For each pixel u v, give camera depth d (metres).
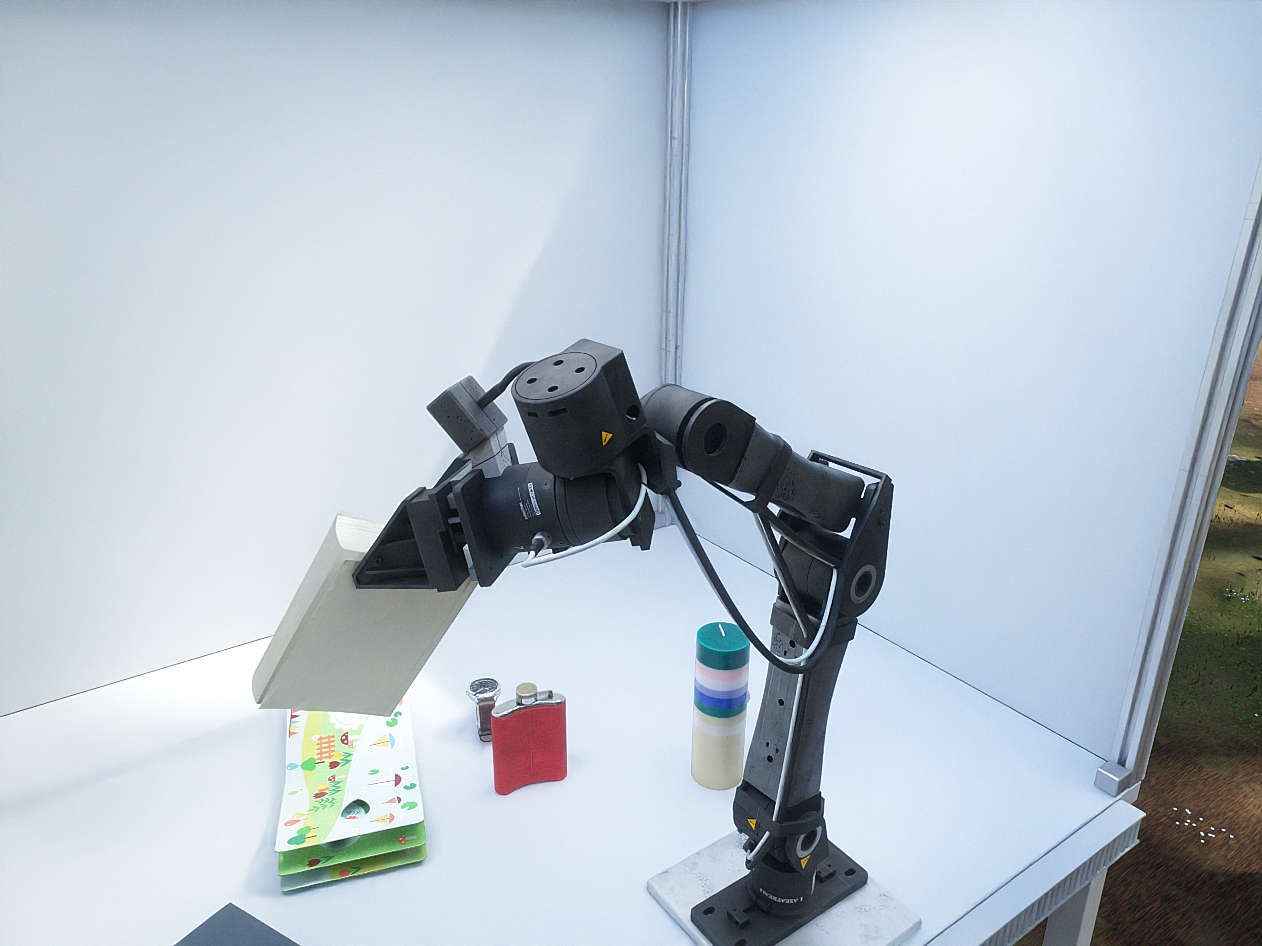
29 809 1.099
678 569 1.676
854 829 1.074
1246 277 0.936
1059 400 1.145
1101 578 1.149
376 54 1.284
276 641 0.714
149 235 1.189
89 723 1.248
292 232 1.288
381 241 1.365
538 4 1.398
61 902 0.974
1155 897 2.122
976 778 1.161
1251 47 0.916
